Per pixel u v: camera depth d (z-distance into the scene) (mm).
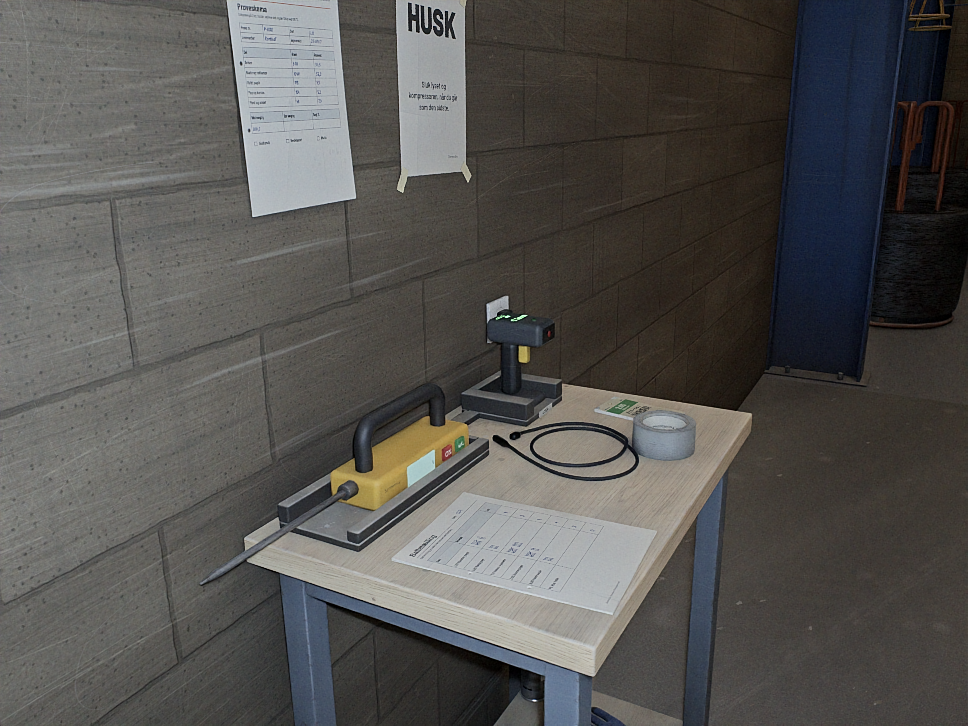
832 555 2805
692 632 1664
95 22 847
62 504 886
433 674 1678
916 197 6170
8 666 856
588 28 1930
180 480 1026
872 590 2601
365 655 1447
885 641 2355
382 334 1364
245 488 1129
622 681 2207
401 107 1325
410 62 1331
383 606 1034
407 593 1007
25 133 798
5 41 770
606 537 1114
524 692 1854
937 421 3960
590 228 2105
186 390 1015
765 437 3800
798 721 2056
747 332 4111
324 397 1253
